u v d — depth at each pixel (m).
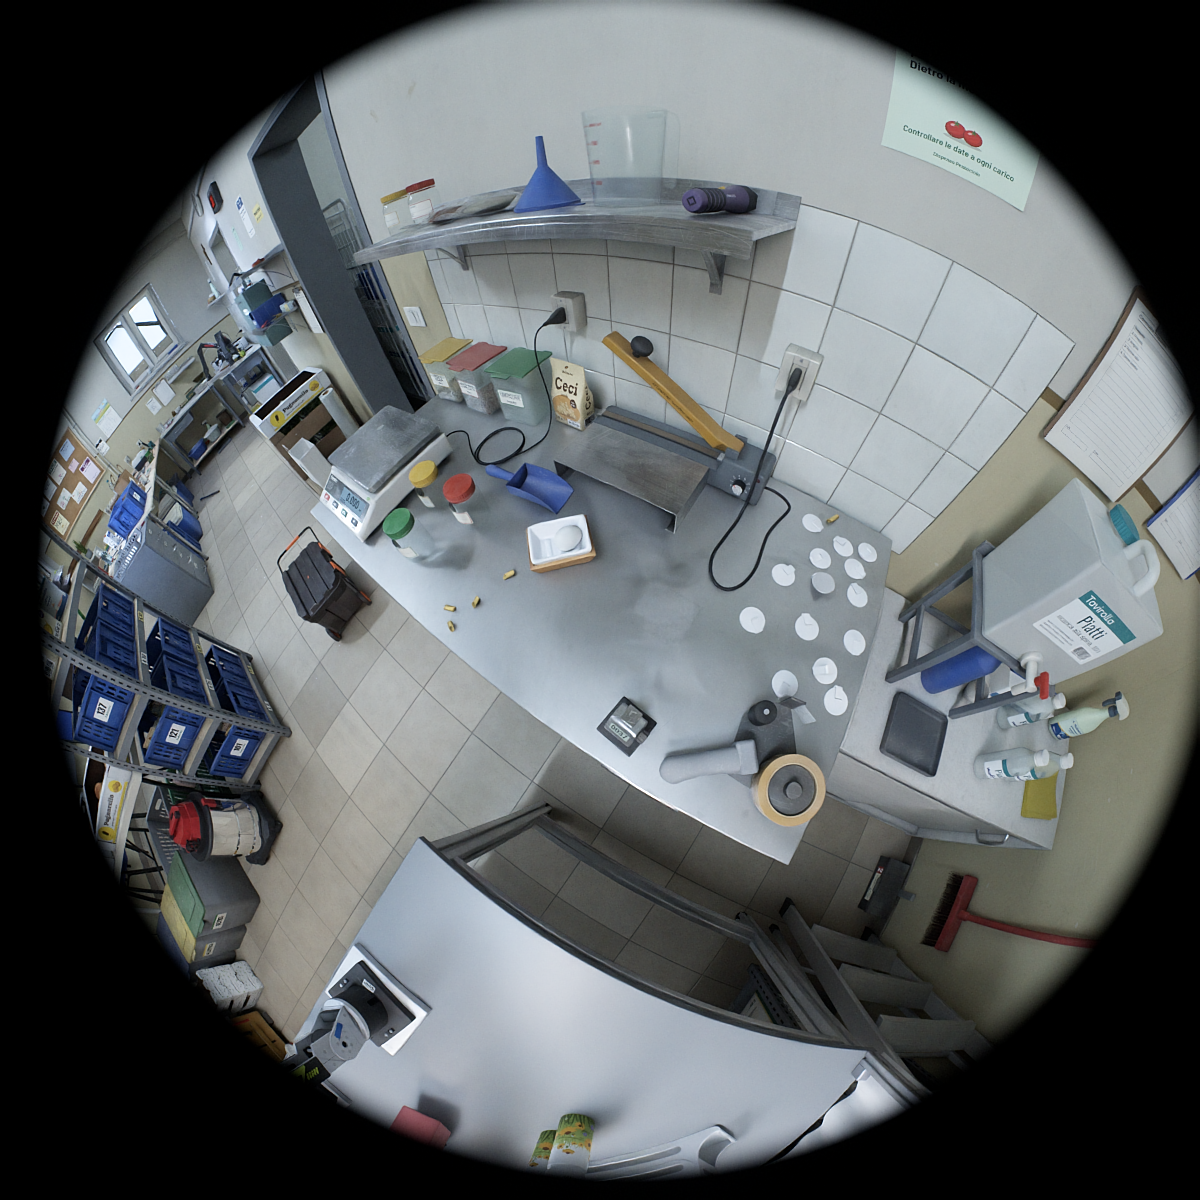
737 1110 0.187
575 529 0.640
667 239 0.305
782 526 0.708
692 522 0.716
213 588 1.733
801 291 0.440
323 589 1.357
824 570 0.657
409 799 1.205
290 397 1.586
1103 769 0.377
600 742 0.524
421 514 0.752
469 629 0.617
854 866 1.031
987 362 0.330
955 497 0.533
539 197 0.363
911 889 0.858
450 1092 0.194
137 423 1.589
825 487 0.728
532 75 0.240
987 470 0.448
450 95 0.278
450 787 1.241
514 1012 0.315
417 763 1.281
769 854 0.431
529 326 0.798
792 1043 0.263
